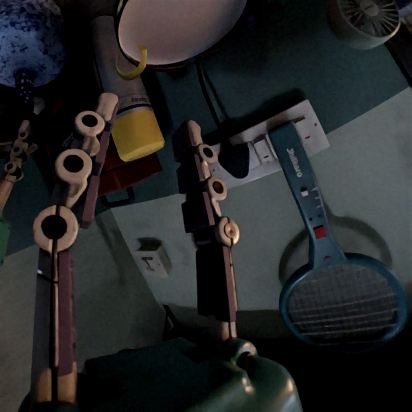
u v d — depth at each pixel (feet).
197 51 0.516
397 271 0.384
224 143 0.808
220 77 0.998
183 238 1.083
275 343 0.613
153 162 0.835
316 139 0.646
